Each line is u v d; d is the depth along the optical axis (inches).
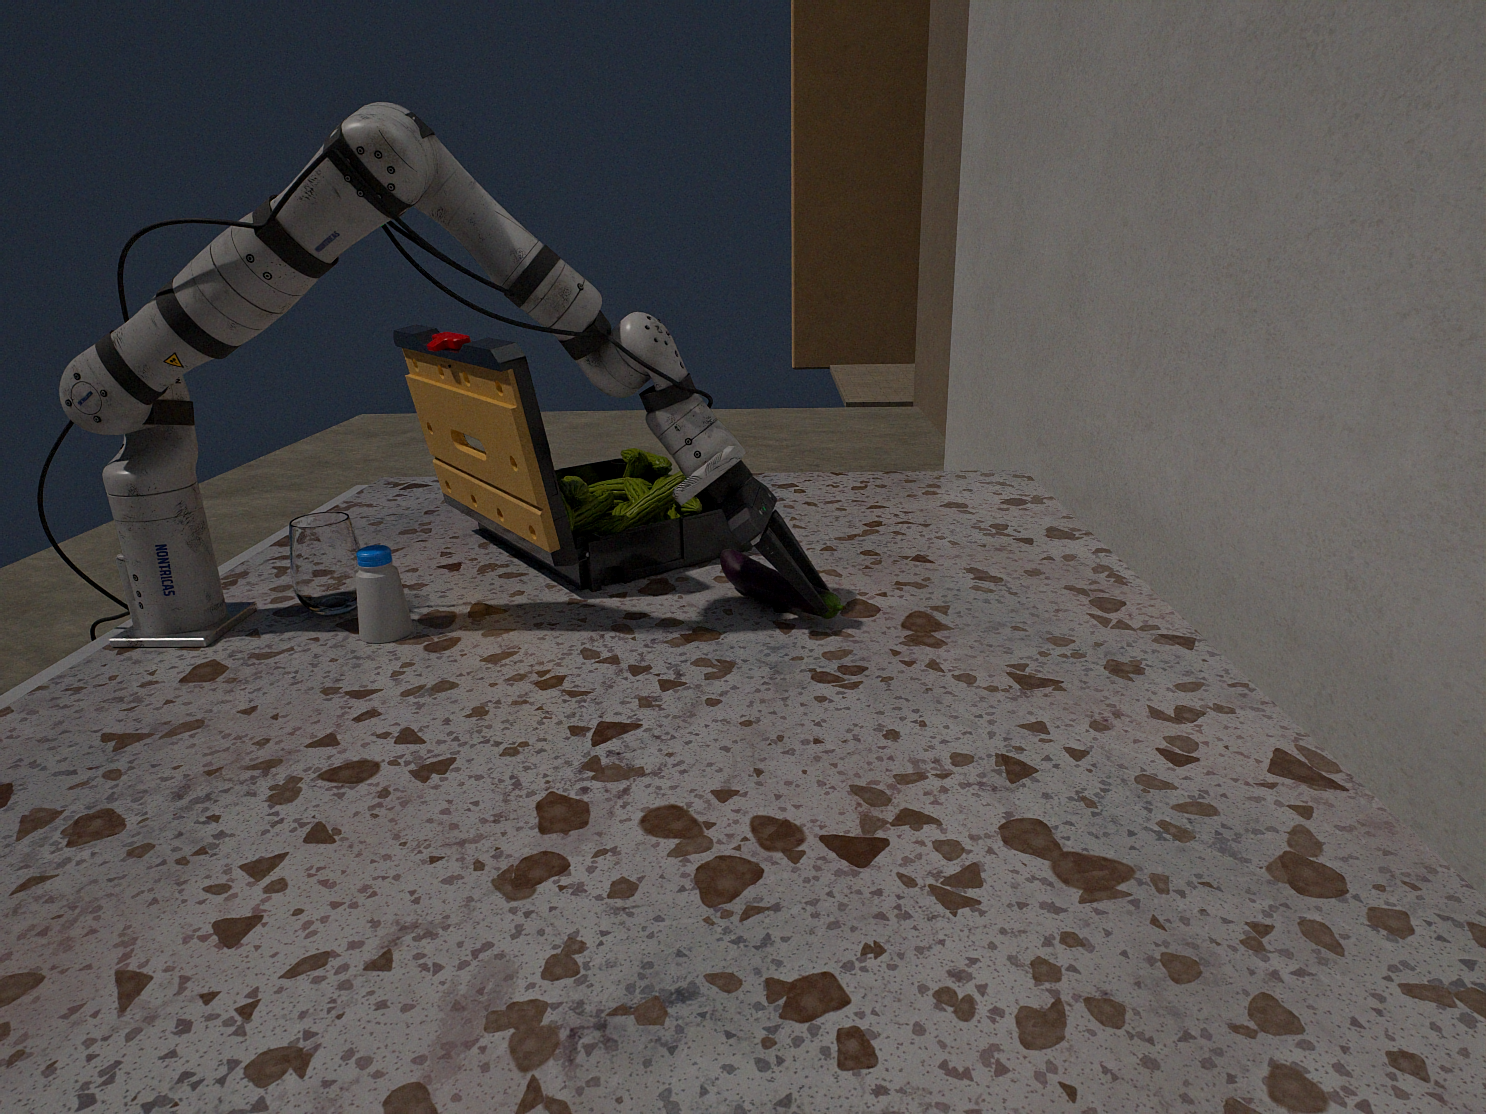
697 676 38.66
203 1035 21.49
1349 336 36.67
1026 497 63.87
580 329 39.13
